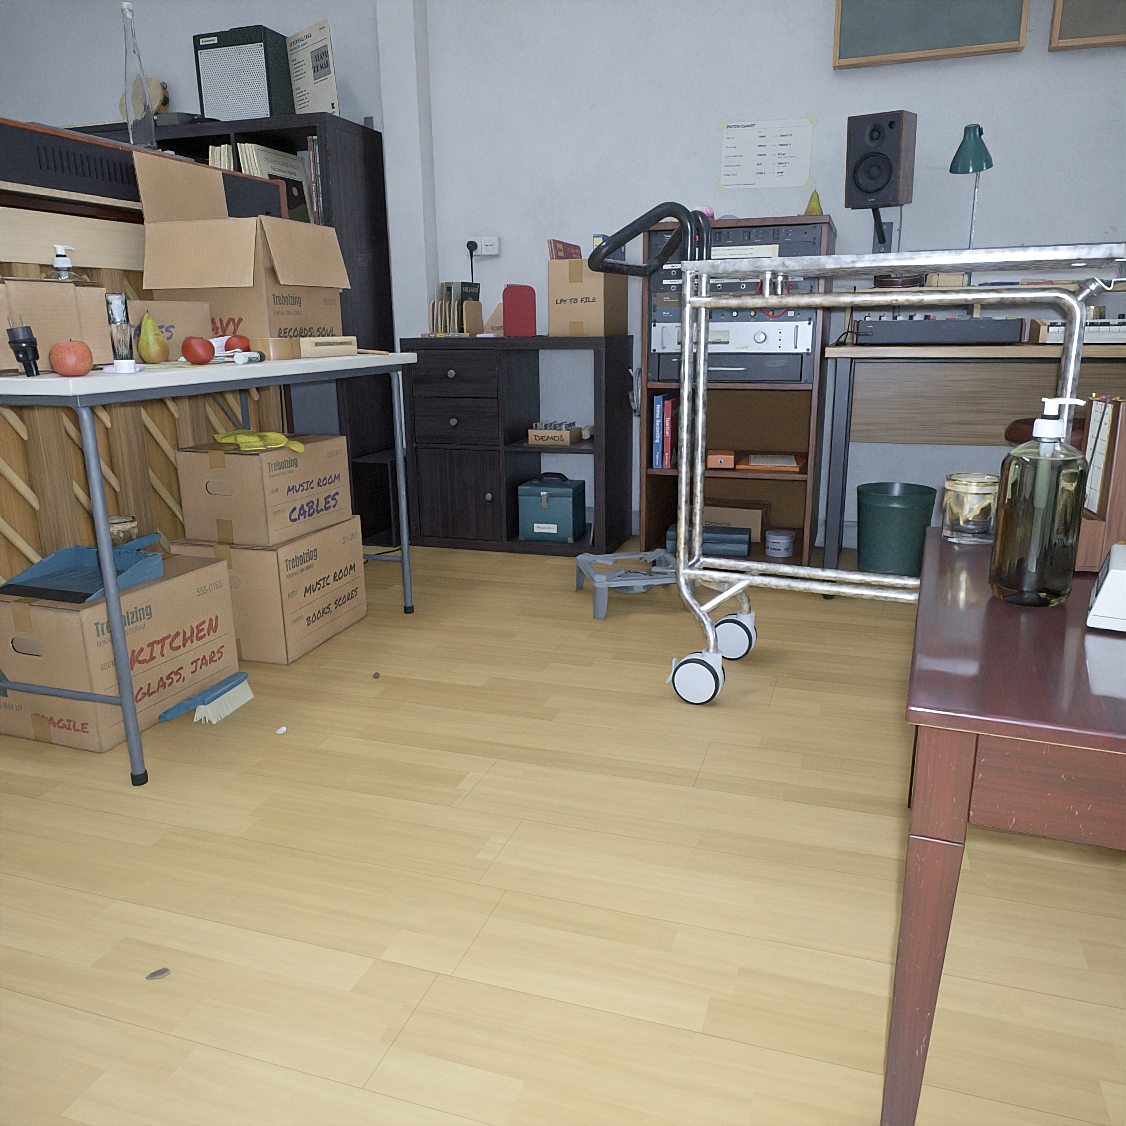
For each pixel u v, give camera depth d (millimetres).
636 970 1178
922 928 847
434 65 3372
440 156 3451
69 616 1730
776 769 1700
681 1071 1019
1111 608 952
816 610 2623
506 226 3439
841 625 2493
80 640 1735
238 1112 973
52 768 1739
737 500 3274
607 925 1267
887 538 2892
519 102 3309
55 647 1765
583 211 3335
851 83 2963
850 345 2614
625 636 2427
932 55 2817
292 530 2263
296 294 2320
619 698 2029
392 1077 1016
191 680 2008
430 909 1306
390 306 3623
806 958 1196
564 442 3219
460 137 3409
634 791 1627
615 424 3218
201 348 1846
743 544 2940
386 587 2906
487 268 3503
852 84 2963
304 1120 962
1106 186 2817
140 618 1859
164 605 1918
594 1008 1114
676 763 1728
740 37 3031
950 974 1164
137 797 1627
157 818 1557
